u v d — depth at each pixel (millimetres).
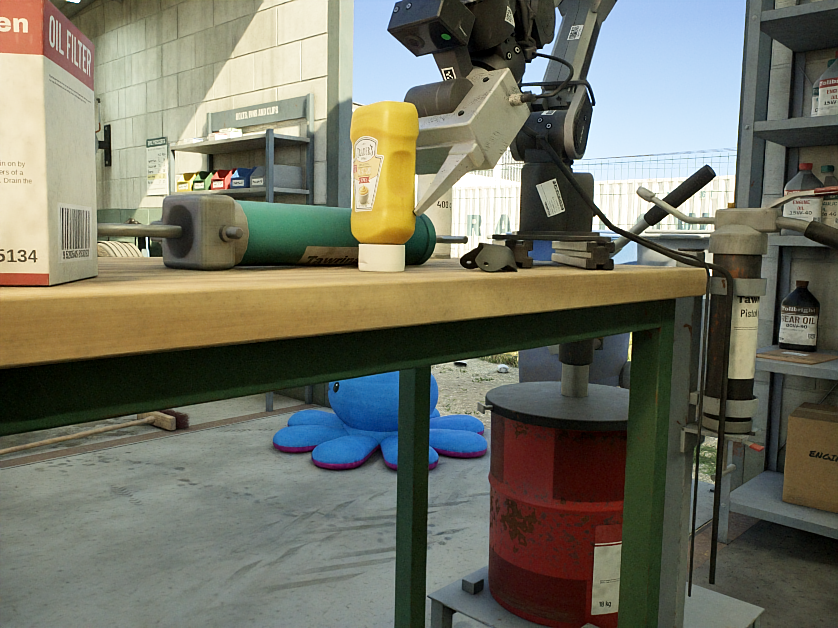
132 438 3384
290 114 4129
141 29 5288
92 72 471
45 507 2521
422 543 1261
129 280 460
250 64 4393
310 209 689
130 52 5422
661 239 3853
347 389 3224
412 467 1230
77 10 5976
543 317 721
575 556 1215
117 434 3439
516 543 1264
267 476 2893
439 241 860
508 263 688
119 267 625
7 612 1825
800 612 1908
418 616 1270
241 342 435
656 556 960
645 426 937
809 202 2336
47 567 2073
